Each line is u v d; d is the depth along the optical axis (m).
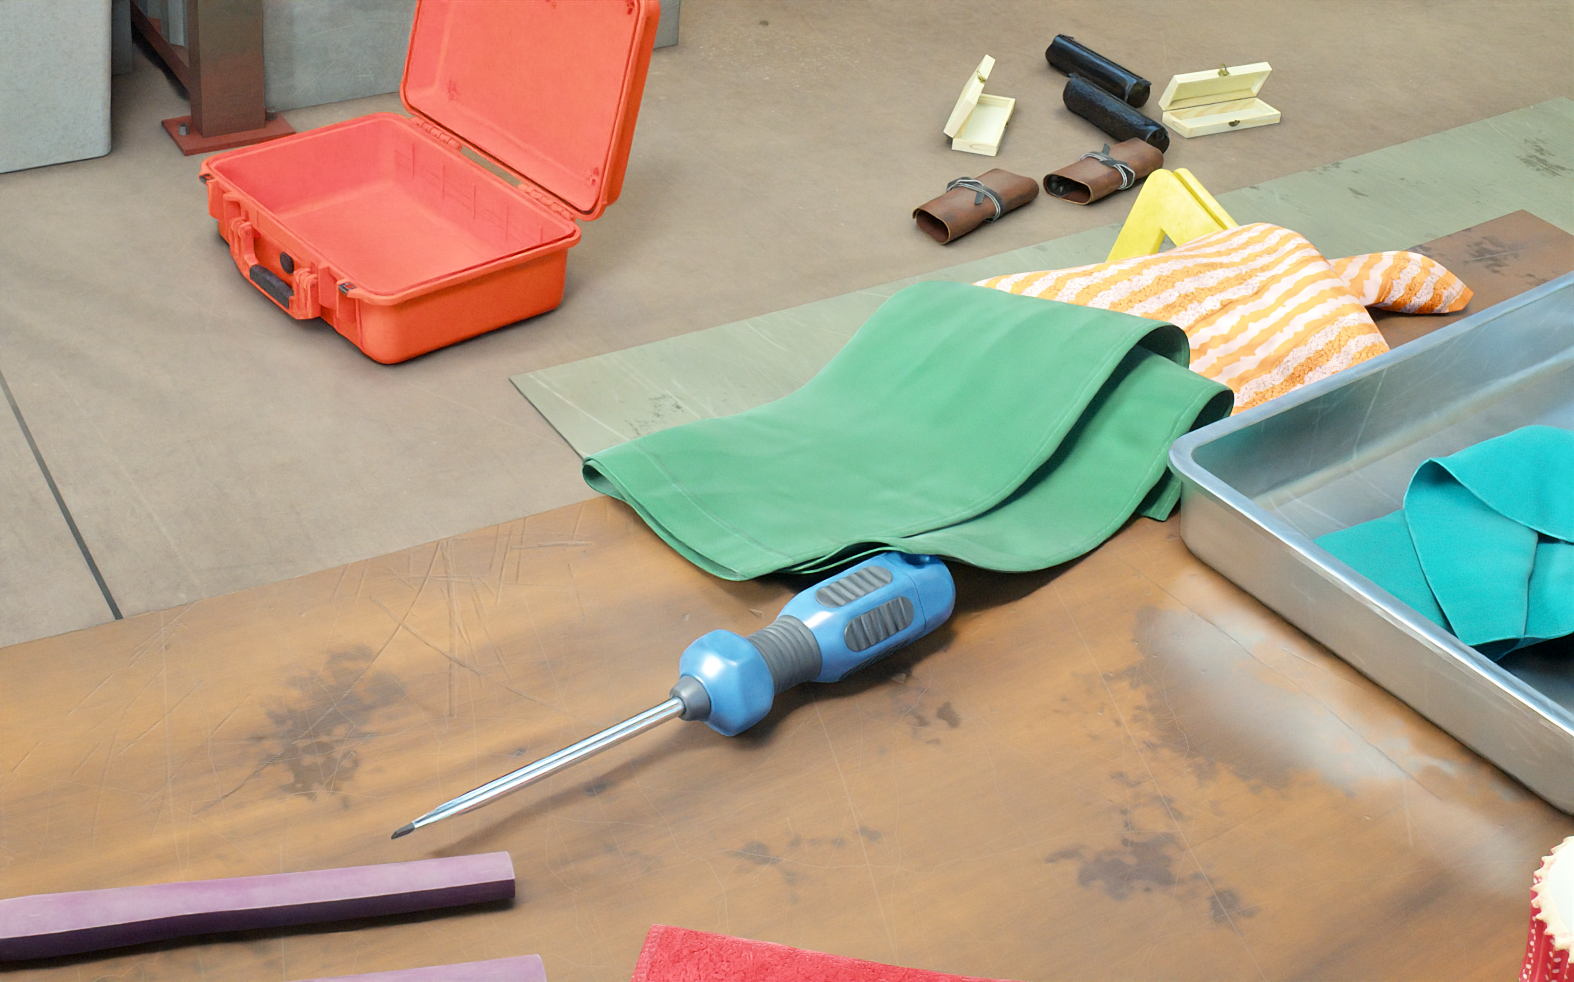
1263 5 3.903
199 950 0.485
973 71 3.496
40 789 0.535
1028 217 2.977
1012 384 0.743
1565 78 3.632
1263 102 3.395
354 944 0.494
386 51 3.226
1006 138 3.240
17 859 0.507
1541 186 3.161
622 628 0.633
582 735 0.583
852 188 3.035
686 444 0.720
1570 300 0.810
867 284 2.756
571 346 2.553
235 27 2.992
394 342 2.447
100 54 2.892
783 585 0.660
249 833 0.530
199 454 2.258
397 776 0.559
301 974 0.481
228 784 0.548
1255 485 0.709
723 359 2.539
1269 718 0.602
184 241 2.736
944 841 0.547
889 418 0.749
